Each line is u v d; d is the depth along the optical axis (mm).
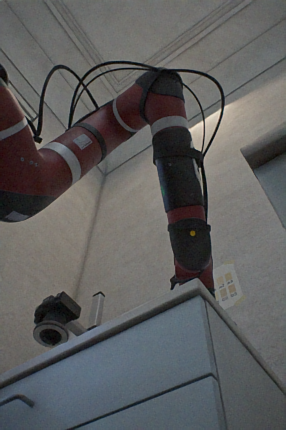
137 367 583
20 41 2725
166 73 876
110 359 635
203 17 2634
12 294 1533
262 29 2665
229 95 2732
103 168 3115
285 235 1314
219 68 2798
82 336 716
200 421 454
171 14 2629
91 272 1985
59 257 1954
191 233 776
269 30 2657
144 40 2720
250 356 693
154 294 1516
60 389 656
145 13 2630
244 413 518
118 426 522
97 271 1953
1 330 1393
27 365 757
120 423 524
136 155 3006
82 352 696
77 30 2696
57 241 2014
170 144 821
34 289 1663
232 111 2467
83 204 2507
